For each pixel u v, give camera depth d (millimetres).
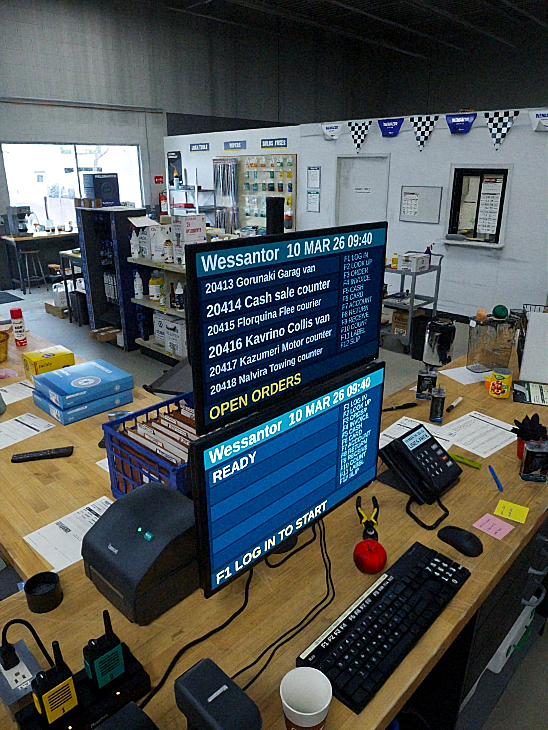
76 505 1644
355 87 13291
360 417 1220
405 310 5400
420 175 6372
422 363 5127
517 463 1580
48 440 2043
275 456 1021
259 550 1060
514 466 1564
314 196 7599
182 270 4450
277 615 1041
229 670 922
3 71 7553
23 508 1627
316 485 1155
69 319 6525
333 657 918
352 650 932
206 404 868
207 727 670
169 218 5089
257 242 862
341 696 859
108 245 5566
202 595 1091
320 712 742
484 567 1163
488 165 5759
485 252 6053
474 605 1073
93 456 1929
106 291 5814
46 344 3184
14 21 7480
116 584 996
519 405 1972
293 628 1005
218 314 838
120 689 844
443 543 1241
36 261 8625
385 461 1415
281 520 1091
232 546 993
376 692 873
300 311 985
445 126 5977
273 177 8020
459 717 1680
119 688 845
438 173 6204
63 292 6676
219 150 8762
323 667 898
